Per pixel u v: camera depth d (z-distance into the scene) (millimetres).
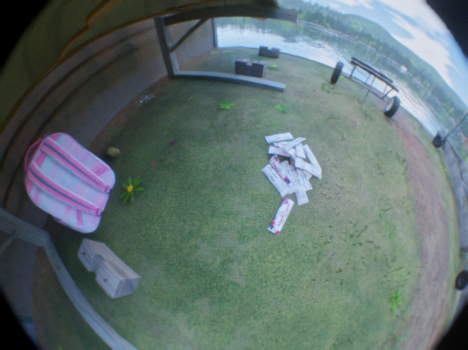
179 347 298
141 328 320
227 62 1319
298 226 526
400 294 300
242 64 1050
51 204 267
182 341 314
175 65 1081
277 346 305
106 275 315
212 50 1646
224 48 1686
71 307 269
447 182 571
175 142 727
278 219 527
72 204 360
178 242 503
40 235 349
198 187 611
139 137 775
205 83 1057
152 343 291
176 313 373
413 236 431
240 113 839
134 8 354
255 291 420
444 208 451
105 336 233
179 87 1051
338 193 577
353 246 468
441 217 426
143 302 380
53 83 318
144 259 464
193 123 805
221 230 527
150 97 1010
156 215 552
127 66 811
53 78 300
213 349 305
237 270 458
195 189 607
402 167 657
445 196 501
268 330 344
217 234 520
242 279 442
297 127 782
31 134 294
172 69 1086
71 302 285
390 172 637
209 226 534
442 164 690
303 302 387
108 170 577
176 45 875
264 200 580
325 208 555
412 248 400
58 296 267
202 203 577
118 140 779
